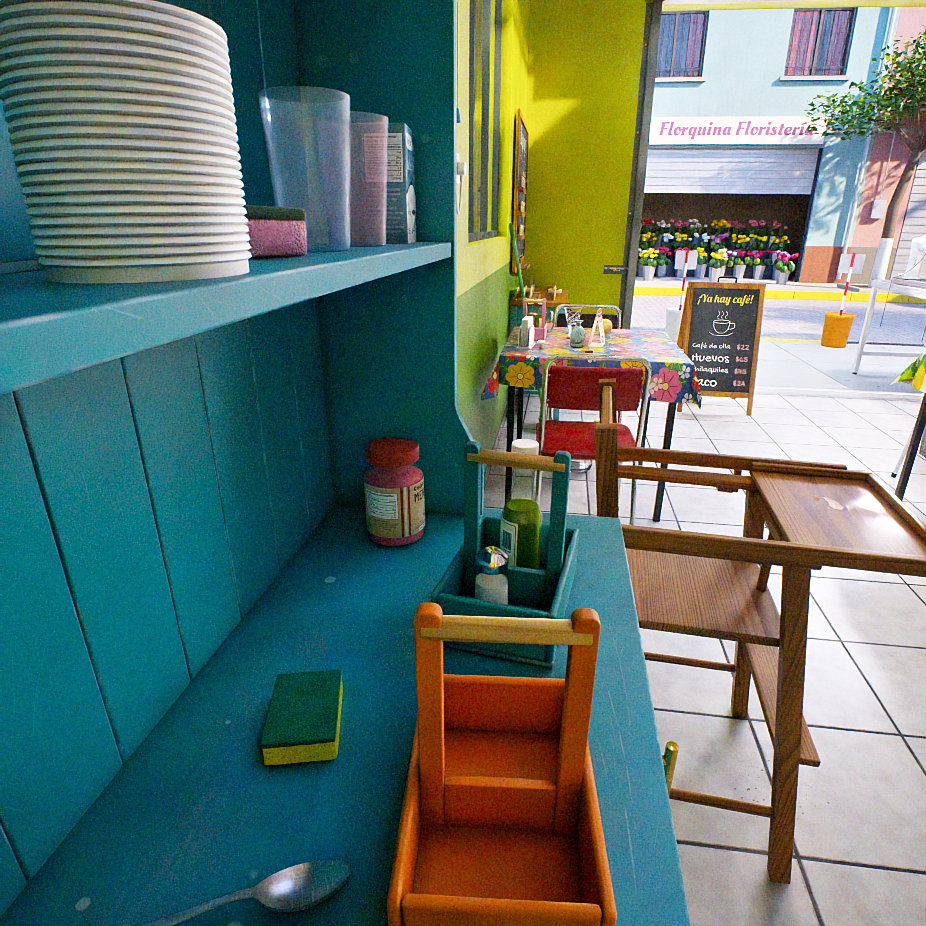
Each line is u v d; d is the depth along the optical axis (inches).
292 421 28.84
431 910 12.30
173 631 20.41
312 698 19.77
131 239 9.27
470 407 94.32
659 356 99.36
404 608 25.97
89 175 8.83
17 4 8.09
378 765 18.41
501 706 18.83
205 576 22.19
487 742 18.92
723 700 67.04
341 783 17.79
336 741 18.55
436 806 15.79
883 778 57.18
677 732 62.81
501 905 12.30
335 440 33.84
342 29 26.15
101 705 17.14
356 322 31.08
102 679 17.14
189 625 21.34
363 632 24.43
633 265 179.04
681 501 115.26
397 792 17.52
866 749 60.46
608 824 16.57
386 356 31.50
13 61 8.38
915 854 49.99
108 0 8.16
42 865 15.29
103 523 16.85
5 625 13.85
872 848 50.60
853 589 87.40
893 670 71.31
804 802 54.90
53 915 14.15
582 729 14.48
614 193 174.94
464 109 72.89
